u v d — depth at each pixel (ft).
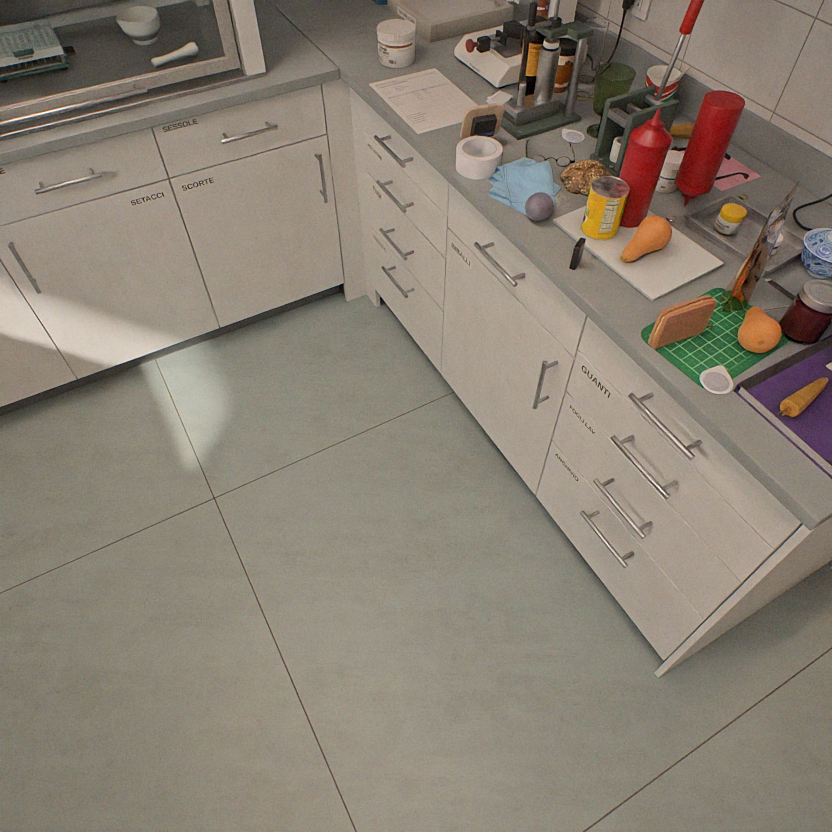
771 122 4.938
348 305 8.333
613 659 5.606
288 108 6.149
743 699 5.409
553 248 4.402
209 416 7.217
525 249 4.458
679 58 5.425
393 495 6.603
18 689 5.434
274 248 7.200
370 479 6.719
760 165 5.041
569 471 5.407
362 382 7.533
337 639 5.702
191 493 6.609
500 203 4.719
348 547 6.245
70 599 5.916
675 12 5.288
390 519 6.434
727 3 4.873
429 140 5.247
